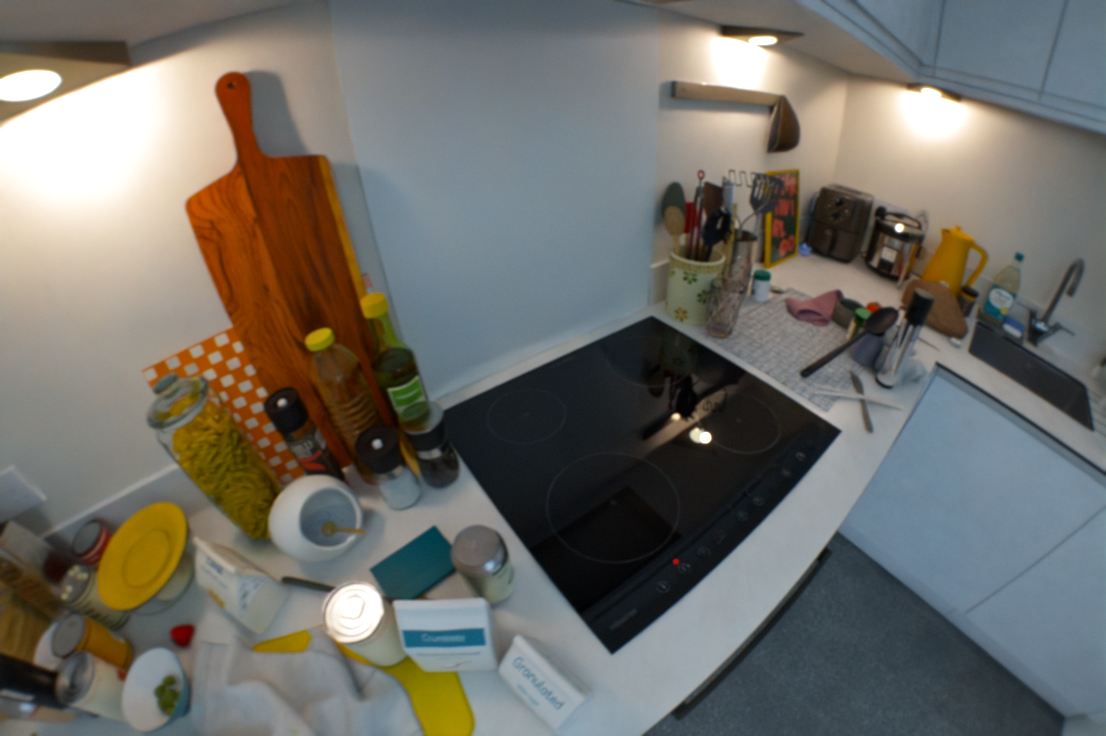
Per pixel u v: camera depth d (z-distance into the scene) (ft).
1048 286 2.611
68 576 1.147
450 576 1.707
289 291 1.665
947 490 2.910
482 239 2.269
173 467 1.739
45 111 0.709
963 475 2.728
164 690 1.060
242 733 1.007
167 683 1.076
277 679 1.248
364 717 1.098
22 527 1.063
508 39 1.695
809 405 2.412
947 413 2.758
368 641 1.175
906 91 3.131
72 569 1.181
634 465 2.141
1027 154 2.310
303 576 1.676
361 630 1.183
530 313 2.764
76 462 1.338
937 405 2.830
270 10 1.067
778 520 1.805
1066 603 1.836
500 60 1.743
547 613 1.562
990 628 2.579
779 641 3.638
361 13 1.271
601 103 2.199
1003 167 2.598
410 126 1.702
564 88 2.019
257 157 1.330
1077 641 1.715
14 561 0.957
